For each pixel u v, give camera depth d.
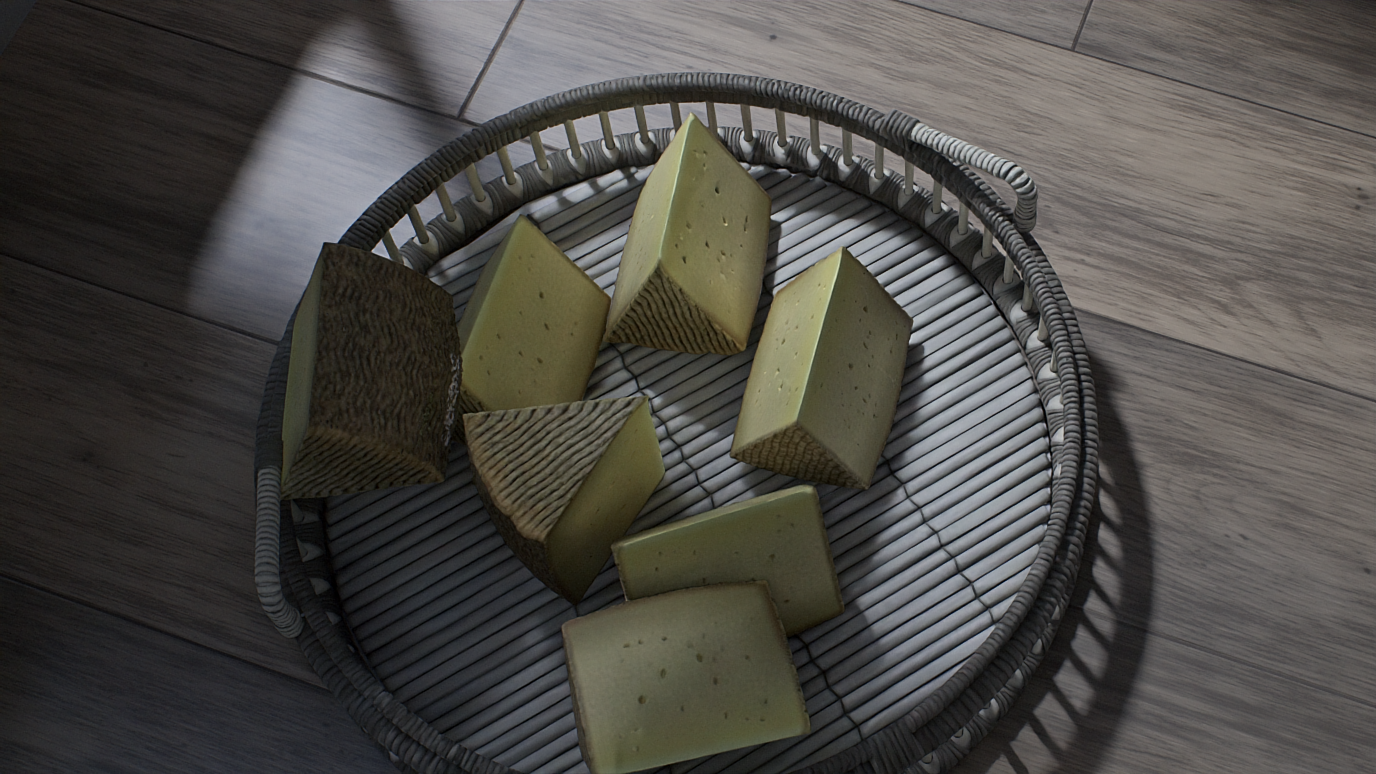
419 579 1.136
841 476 1.136
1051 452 1.175
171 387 1.204
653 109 1.301
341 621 1.118
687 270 1.136
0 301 1.231
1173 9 1.342
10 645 1.128
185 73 1.311
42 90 1.304
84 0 1.338
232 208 1.263
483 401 1.098
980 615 1.129
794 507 1.052
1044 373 1.191
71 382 1.205
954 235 1.233
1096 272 1.247
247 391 1.203
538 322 1.139
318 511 1.150
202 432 1.190
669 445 1.177
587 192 1.258
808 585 1.087
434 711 1.100
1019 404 1.191
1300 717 1.114
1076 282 1.243
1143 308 1.235
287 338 1.122
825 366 1.099
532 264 1.135
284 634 1.036
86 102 1.300
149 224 1.257
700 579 1.063
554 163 1.253
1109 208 1.269
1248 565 1.156
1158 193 1.274
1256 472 1.184
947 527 1.153
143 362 1.212
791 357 1.121
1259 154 1.289
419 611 1.127
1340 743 1.107
